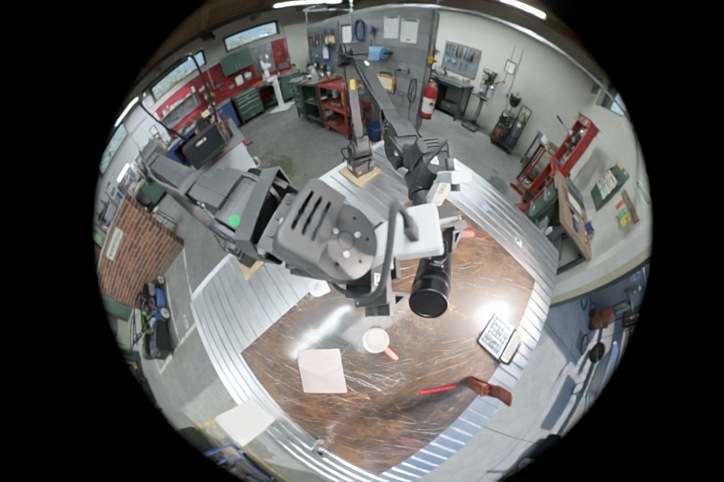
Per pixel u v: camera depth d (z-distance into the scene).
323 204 0.109
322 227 0.105
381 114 0.327
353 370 0.418
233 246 0.426
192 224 1.638
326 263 0.109
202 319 0.429
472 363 0.408
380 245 0.141
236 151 1.206
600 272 0.372
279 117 3.037
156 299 0.849
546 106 1.434
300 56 3.065
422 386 0.384
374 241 0.137
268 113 3.289
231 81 2.232
